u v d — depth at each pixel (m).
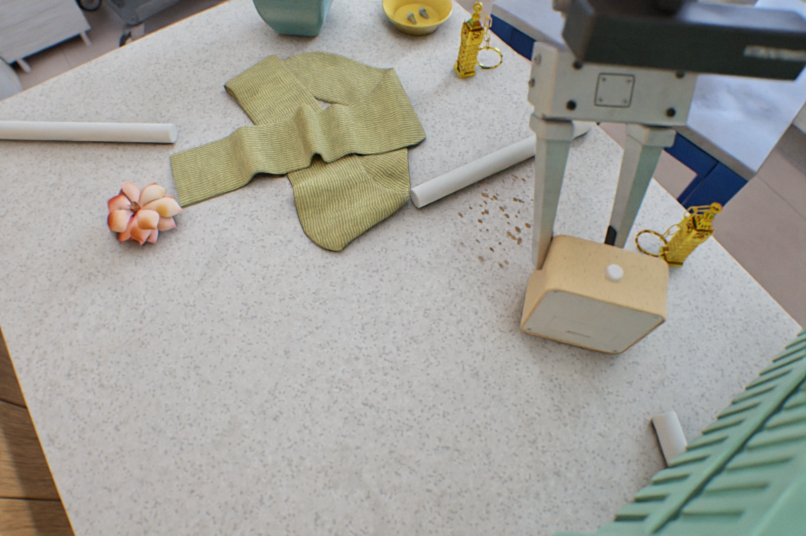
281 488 0.367
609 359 0.416
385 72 0.548
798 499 0.216
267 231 0.462
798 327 0.432
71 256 0.447
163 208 0.442
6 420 0.402
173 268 0.444
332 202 0.468
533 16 0.576
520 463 0.379
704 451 0.264
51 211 0.468
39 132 0.492
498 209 0.478
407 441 0.385
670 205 0.486
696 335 0.427
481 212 0.476
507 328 0.426
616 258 0.354
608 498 0.368
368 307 0.432
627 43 0.222
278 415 0.391
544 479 0.374
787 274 1.320
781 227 1.389
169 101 0.532
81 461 0.370
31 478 0.389
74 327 0.417
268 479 0.370
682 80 0.299
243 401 0.395
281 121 0.512
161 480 0.366
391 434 0.387
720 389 0.406
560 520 0.361
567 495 0.369
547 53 0.301
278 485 0.368
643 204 0.486
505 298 0.438
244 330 0.420
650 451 0.383
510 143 0.513
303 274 0.444
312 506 0.363
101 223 0.463
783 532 0.210
